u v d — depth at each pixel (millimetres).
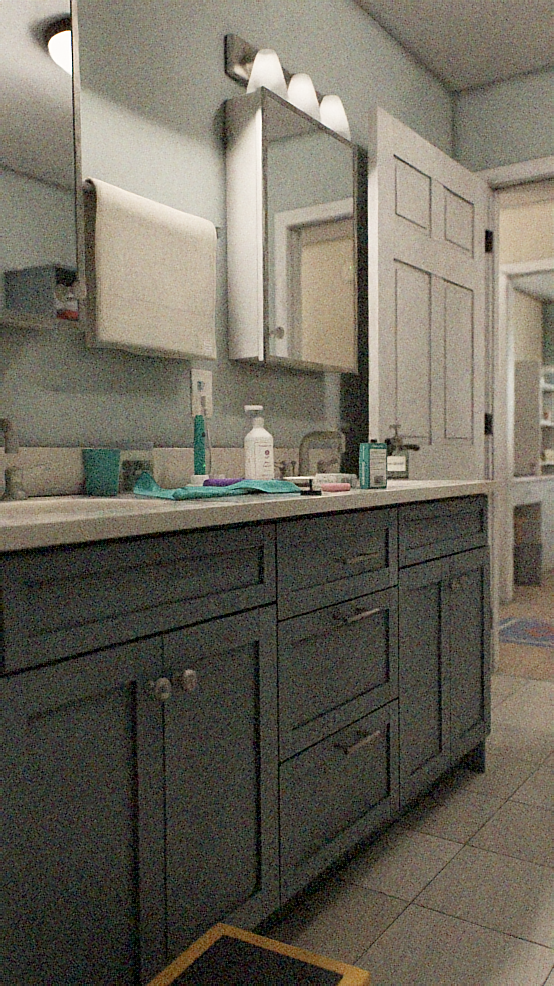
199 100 2130
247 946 1226
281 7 2432
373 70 2909
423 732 2062
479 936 1634
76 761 1118
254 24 2323
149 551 1218
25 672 1039
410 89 3158
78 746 1120
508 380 5181
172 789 1269
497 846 2001
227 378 2244
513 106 3365
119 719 1184
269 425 2413
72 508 1546
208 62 2158
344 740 1714
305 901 1763
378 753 1860
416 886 1819
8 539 980
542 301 8288
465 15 2885
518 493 6008
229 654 1396
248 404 2325
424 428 2943
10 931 1025
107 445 1879
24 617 1032
